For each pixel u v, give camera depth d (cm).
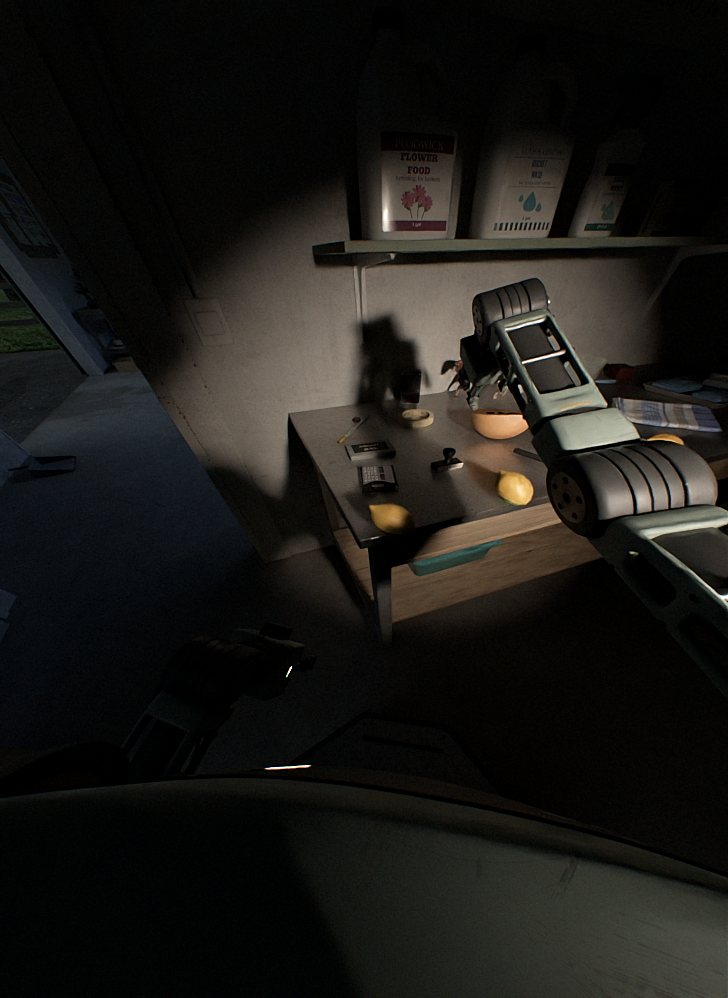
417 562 109.5
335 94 56.2
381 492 63.8
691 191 76.3
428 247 58.9
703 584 18.4
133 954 5.4
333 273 75.8
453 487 64.6
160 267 65.7
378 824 6.6
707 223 87.0
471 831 6.6
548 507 72.4
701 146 80.0
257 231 66.2
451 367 105.3
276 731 98.1
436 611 130.0
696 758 90.7
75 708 104.4
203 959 5.4
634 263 98.0
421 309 88.3
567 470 27.9
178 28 47.2
